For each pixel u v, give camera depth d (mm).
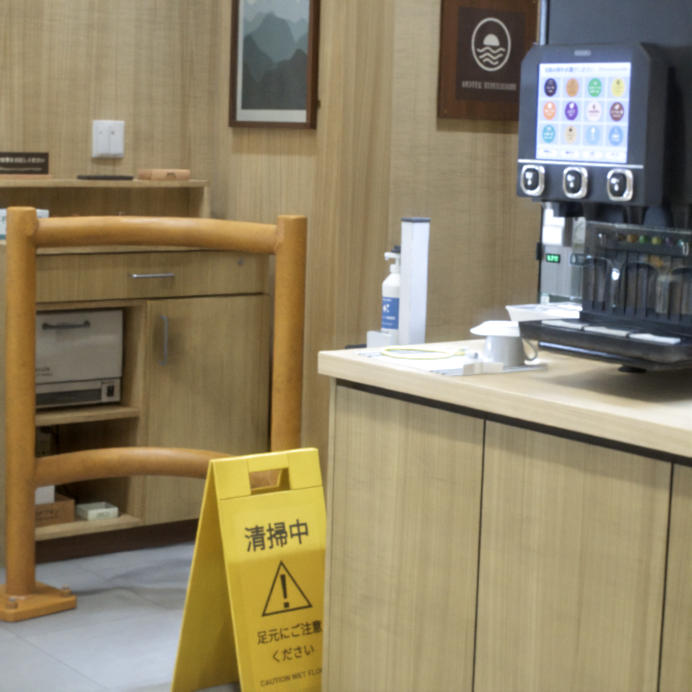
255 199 5296
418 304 3646
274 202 5211
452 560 3064
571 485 2802
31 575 4268
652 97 2648
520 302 5474
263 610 3473
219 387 4996
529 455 2882
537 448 2865
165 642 4041
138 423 4869
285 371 4187
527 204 5442
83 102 5139
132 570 4692
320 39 4971
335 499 3349
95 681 3734
